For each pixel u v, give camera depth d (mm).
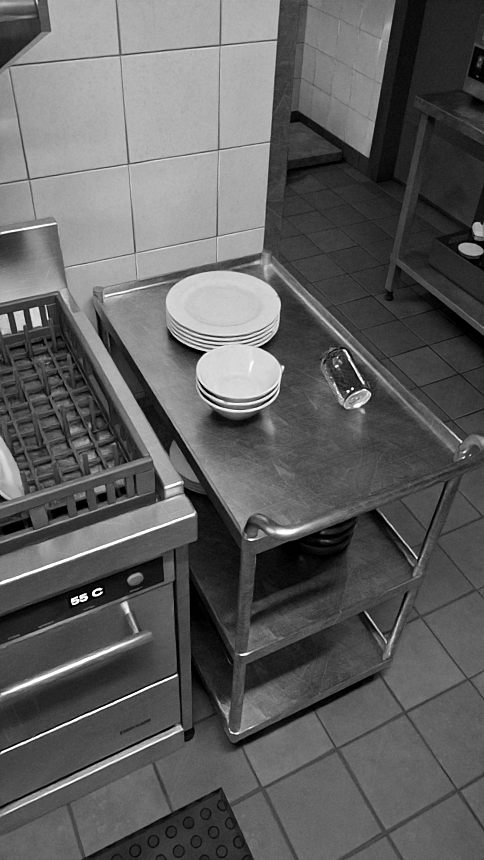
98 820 1547
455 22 3323
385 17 3576
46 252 1418
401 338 2928
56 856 1493
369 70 3805
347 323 2994
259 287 1487
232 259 1640
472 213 3577
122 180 1428
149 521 1041
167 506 1064
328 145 4214
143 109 1355
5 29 967
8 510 953
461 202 3624
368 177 4080
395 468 1196
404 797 1608
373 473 1185
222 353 1276
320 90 4266
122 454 1153
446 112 2443
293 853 1517
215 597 1397
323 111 4300
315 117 4396
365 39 3762
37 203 1377
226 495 1135
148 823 1547
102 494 1088
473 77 2482
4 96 1228
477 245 2838
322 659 1687
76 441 1182
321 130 4379
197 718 1722
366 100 3900
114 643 1141
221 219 1598
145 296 1549
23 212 1376
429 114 2519
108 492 1026
